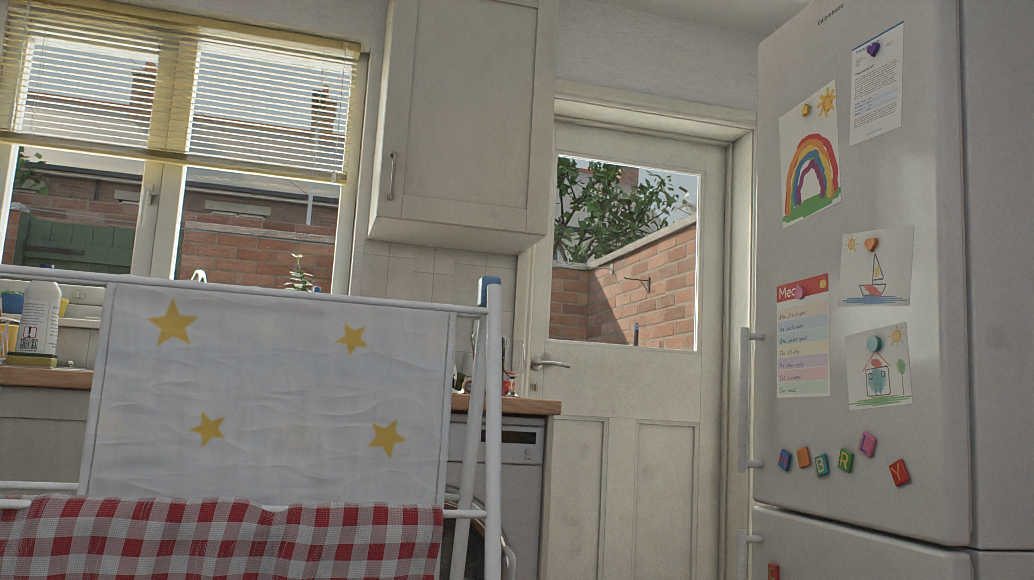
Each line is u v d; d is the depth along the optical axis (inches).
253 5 102.13
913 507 53.90
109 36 99.31
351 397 31.90
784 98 73.99
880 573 56.35
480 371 34.18
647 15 117.27
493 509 29.62
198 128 100.15
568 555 111.70
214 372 30.63
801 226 69.50
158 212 100.04
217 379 30.62
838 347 63.12
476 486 79.77
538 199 93.92
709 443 118.74
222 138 101.23
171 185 100.83
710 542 116.77
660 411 117.33
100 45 101.56
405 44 92.01
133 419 29.65
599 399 115.06
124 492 29.34
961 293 53.52
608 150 120.48
